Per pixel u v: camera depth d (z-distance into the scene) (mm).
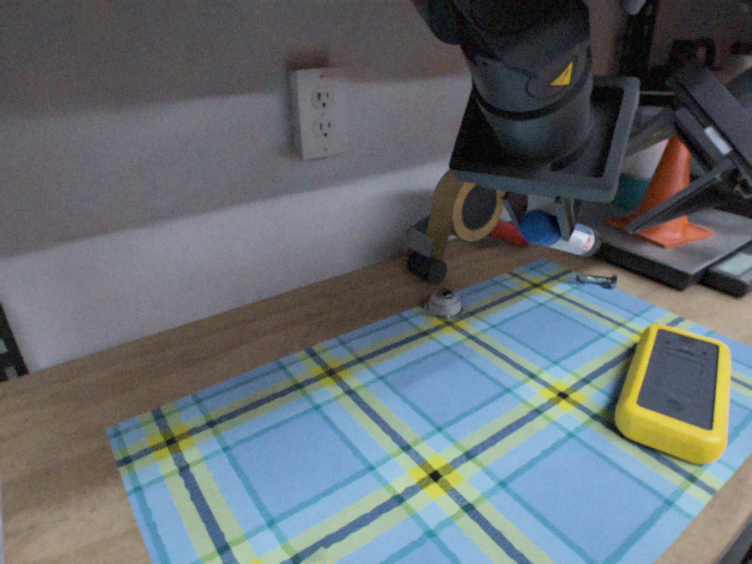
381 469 448
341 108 682
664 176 778
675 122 394
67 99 521
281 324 668
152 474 444
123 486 433
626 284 753
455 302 672
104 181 572
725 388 490
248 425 499
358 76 711
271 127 666
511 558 370
